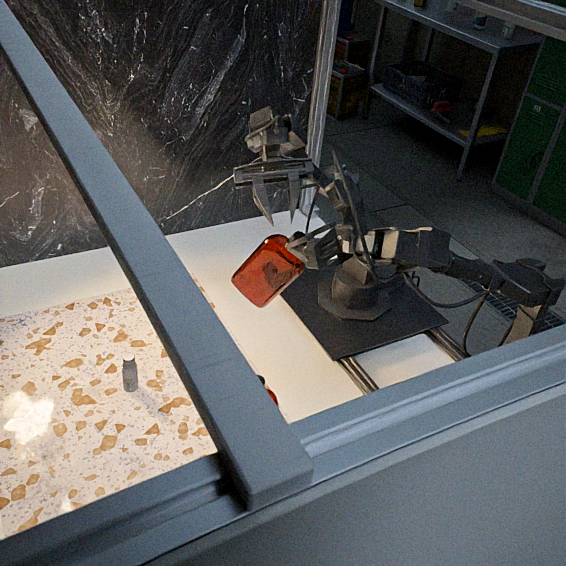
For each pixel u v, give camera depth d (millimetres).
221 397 331
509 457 399
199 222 2025
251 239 2014
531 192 3764
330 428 341
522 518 476
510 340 1244
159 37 1635
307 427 340
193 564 284
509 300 3118
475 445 364
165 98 1732
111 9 1545
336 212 3668
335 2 1790
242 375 346
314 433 338
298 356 1589
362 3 5523
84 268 1814
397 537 383
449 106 4346
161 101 1732
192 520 292
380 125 4794
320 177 1353
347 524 340
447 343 1636
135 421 1381
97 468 1281
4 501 1214
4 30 781
